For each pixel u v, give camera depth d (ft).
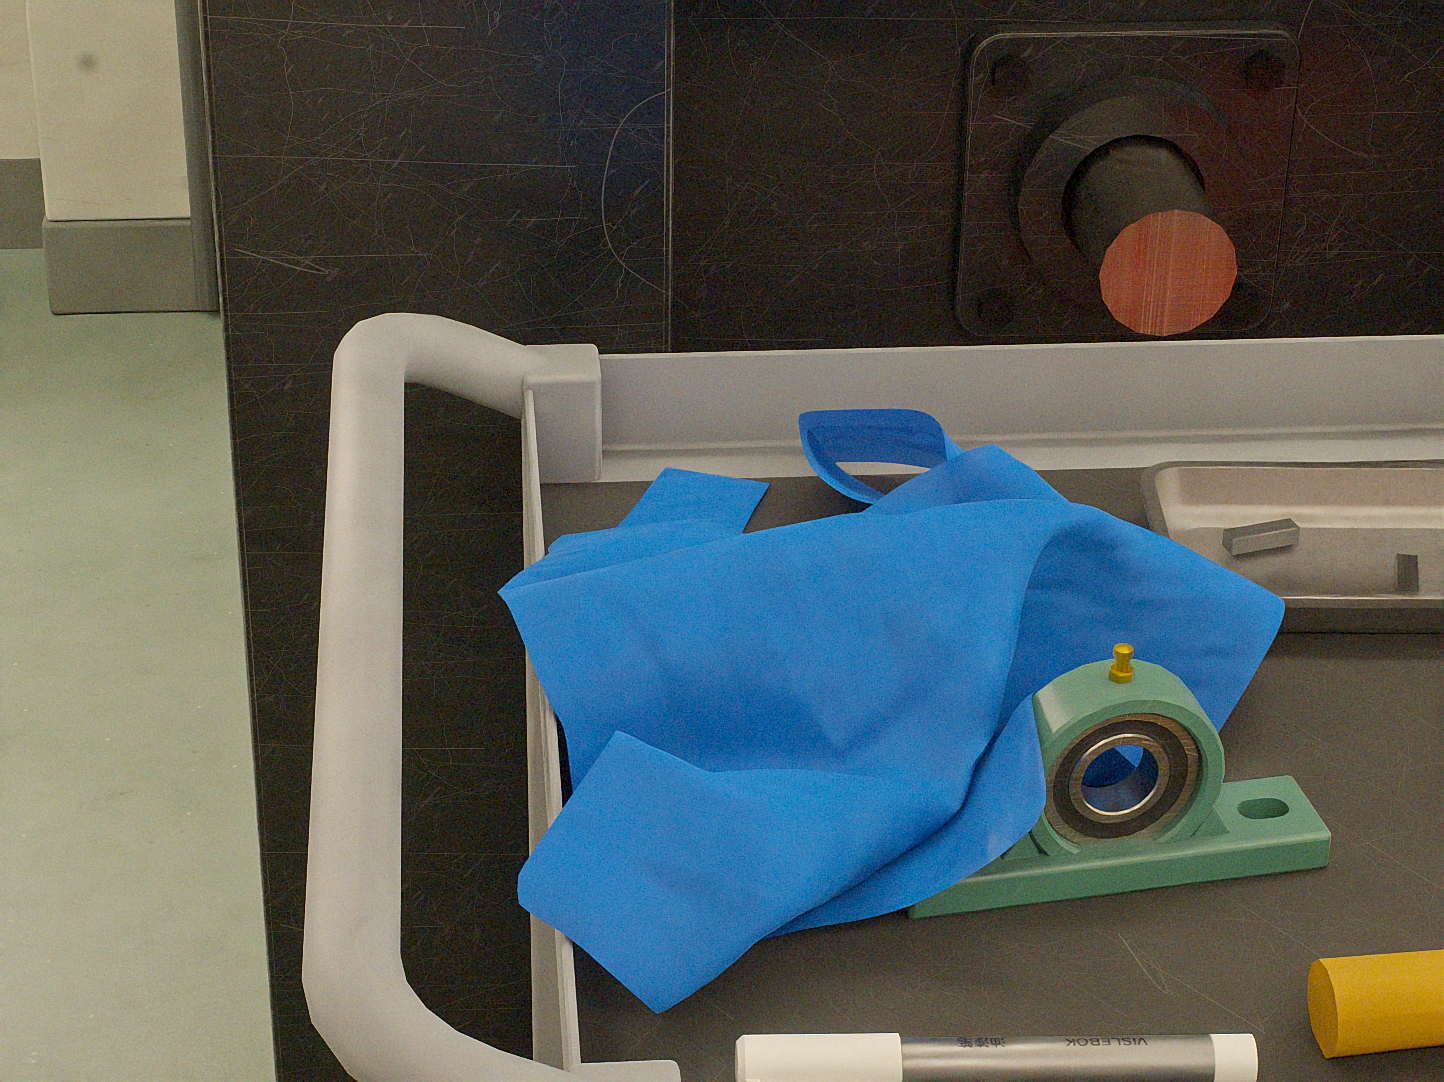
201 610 8.734
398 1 3.981
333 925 2.731
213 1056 7.056
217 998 7.237
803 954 3.098
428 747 4.547
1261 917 3.162
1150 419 4.061
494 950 4.739
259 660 4.449
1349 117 4.676
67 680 8.409
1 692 8.353
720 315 4.751
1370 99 4.664
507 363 3.869
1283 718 3.484
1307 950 3.116
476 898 4.688
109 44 9.913
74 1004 7.210
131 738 8.171
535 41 4.023
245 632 4.429
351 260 4.154
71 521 9.157
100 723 8.230
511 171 4.110
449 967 4.748
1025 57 4.537
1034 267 4.706
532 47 4.027
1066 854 3.175
